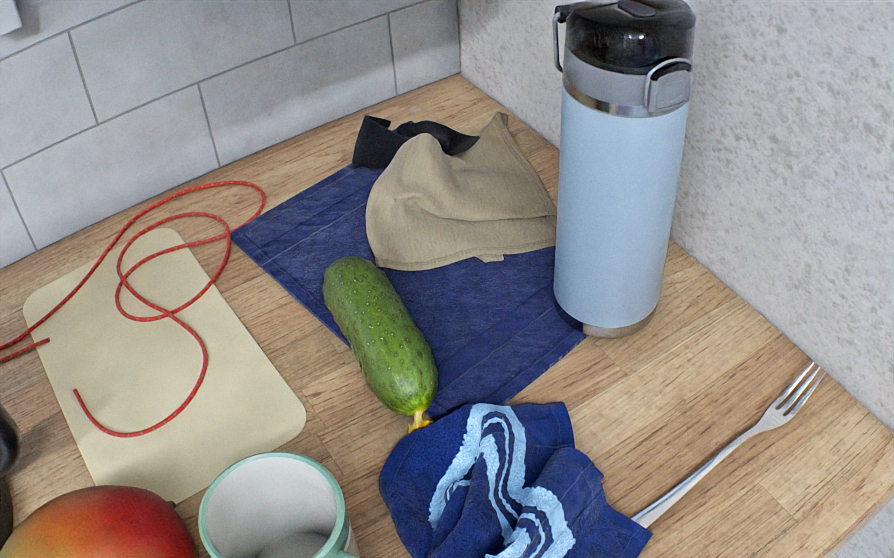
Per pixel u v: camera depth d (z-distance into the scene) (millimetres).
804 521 502
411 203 712
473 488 492
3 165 665
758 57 525
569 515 483
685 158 643
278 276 687
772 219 583
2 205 687
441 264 682
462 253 683
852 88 464
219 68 738
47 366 633
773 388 581
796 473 529
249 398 603
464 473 543
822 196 528
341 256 700
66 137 688
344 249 705
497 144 793
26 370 632
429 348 588
